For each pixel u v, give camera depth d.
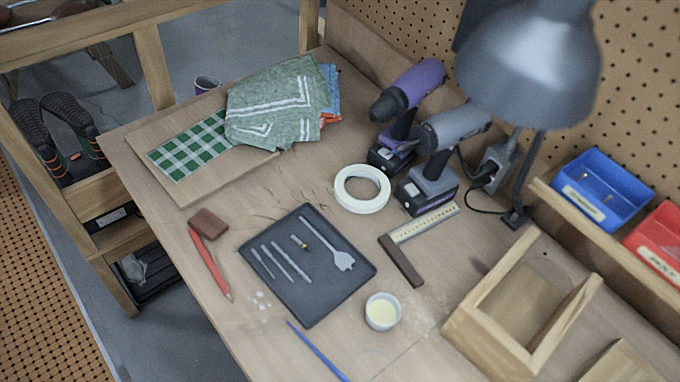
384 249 0.880
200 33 2.697
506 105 0.431
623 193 0.731
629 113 0.675
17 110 1.249
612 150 0.723
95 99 2.301
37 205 1.902
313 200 0.940
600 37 0.657
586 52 0.411
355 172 0.972
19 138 0.928
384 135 0.965
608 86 0.681
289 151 1.014
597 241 0.689
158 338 1.628
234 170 0.954
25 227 1.835
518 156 0.892
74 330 1.612
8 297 1.661
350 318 0.798
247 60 2.585
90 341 1.595
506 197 0.997
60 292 1.689
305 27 1.240
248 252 0.853
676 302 0.632
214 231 0.854
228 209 0.909
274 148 0.975
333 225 0.891
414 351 0.773
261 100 0.994
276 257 0.852
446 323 0.758
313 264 0.850
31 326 1.607
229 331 0.765
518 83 0.417
